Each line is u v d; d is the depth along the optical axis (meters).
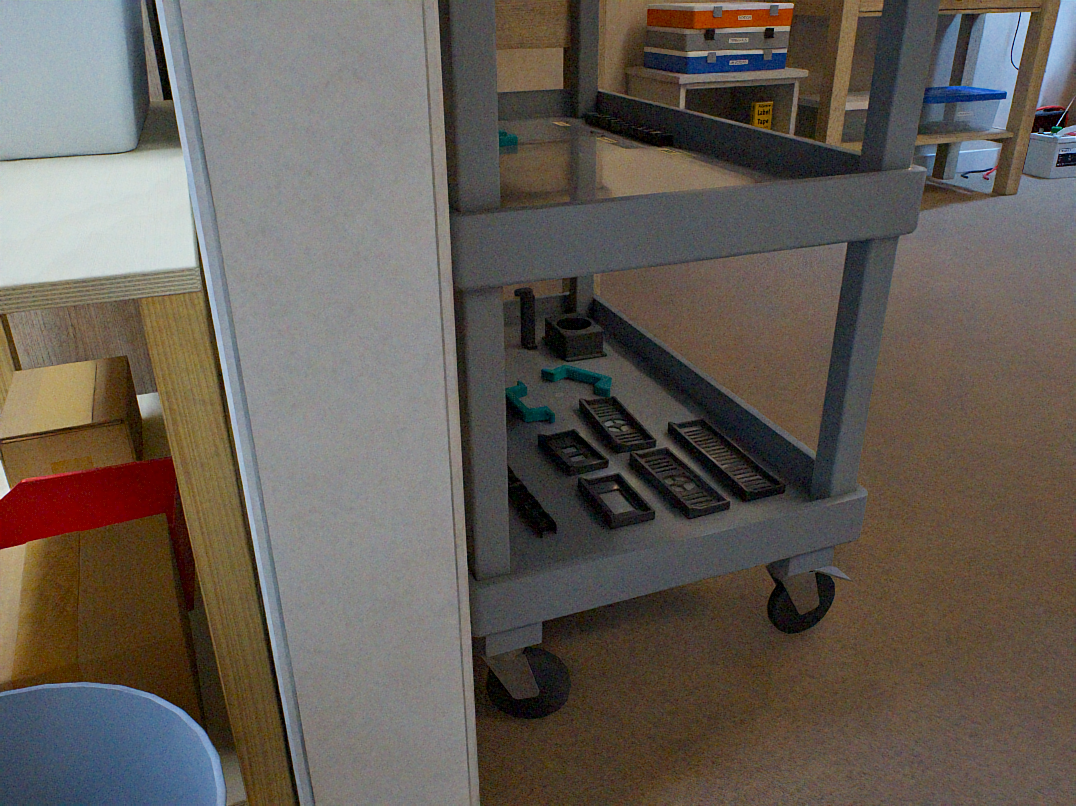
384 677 0.637
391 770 0.677
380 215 0.499
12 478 1.106
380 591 0.605
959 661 1.010
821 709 0.946
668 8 2.633
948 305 2.104
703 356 1.834
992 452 1.453
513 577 0.803
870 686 0.976
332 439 0.545
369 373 0.536
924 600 1.110
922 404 1.618
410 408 0.556
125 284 0.527
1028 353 1.832
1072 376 1.725
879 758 0.886
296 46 0.449
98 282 0.521
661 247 0.713
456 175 0.644
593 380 1.276
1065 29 3.442
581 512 0.973
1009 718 0.932
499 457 0.754
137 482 1.033
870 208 0.773
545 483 1.030
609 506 0.984
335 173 0.481
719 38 2.594
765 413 1.591
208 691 0.841
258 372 0.511
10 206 0.681
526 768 0.878
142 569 0.786
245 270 0.485
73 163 0.844
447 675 0.658
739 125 1.027
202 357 0.566
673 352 1.284
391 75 0.471
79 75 0.843
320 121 0.467
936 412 1.588
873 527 1.258
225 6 0.430
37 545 0.820
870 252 0.810
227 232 0.473
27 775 0.590
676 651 1.029
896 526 1.260
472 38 0.605
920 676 0.989
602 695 0.967
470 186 0.647
